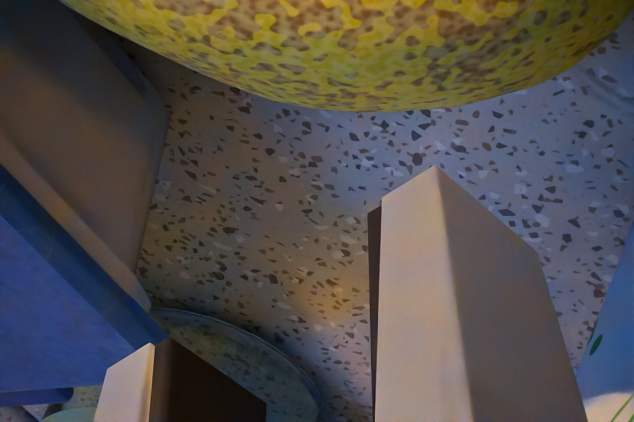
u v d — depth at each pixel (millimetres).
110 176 349
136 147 338
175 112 325
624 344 272
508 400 114
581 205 313
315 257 352
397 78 186
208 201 346
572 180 308
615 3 186
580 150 300
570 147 300
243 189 339
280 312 373
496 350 118
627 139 294
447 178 129
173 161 338
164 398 139
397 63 183
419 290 120
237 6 177
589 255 324
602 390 269
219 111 321
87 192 356
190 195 346
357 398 394
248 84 195
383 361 118
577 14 183
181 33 184
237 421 144
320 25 178
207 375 144
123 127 334
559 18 182
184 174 341
